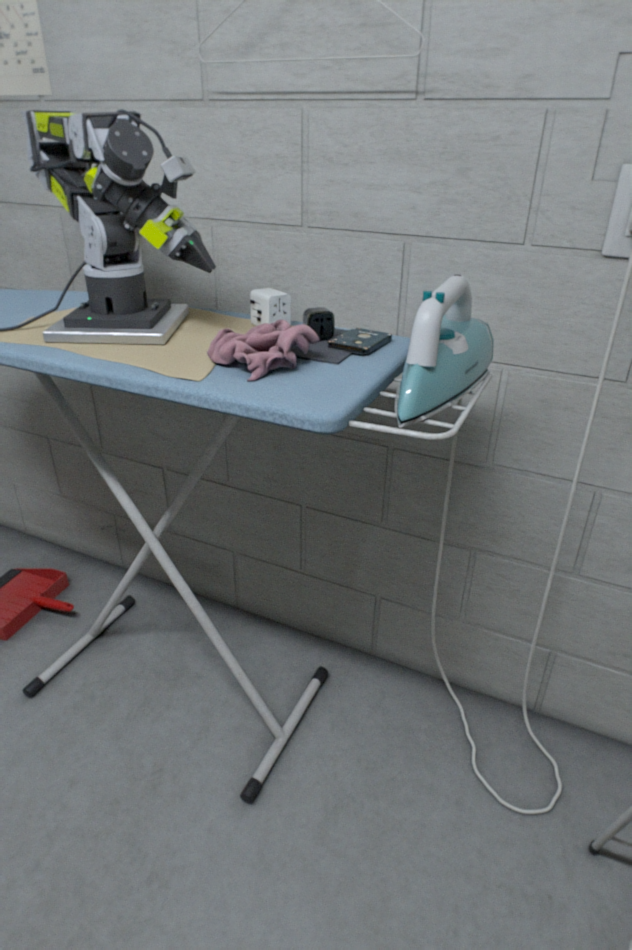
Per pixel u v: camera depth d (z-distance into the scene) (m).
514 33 0.881
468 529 1.283
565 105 0.895
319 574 1.527
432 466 1.253
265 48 1.034
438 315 0.750
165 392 0.830
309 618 1.614
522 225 0.986
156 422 1.536
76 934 1.022
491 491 1.221
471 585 1.343
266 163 1.122
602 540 1.166
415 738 1.362
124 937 1.020
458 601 1.378
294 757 1.317
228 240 1.224
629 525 1.131
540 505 1.189
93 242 0.944
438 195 1.020
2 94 1.300
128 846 1.149
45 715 1.401
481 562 1.305
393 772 1.289
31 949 1.003
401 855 1.142
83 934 1.023
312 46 1.002
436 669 1.499
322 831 1.179
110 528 1.811
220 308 1.307
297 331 0.852
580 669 1.318
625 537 1.144
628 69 0.847
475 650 1.420
